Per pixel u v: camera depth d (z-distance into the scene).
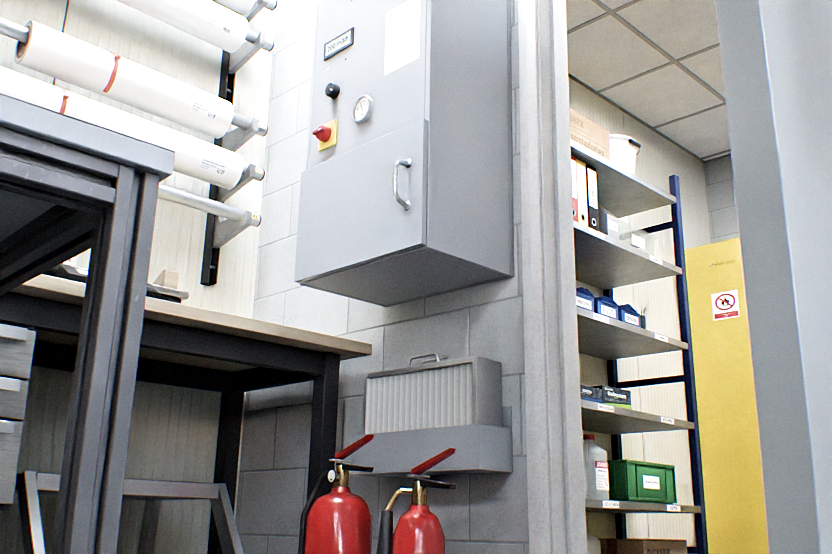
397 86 1.988
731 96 0.724
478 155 1.985
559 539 1.773
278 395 2.555
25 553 1.643
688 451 4.648
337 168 2.059
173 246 2.598
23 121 0.839
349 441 2.280
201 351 1.973
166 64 2.711
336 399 2.222
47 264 1.115
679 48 4.246
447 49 1.979
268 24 3.057
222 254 2.719
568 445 1.841
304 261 2.070
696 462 3.773
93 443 0.833
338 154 2.097
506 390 1.936
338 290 2.137
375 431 2.082
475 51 2.058
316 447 2.169
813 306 0.671
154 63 2.679
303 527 1.913
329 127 2.140
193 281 2.623
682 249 4.078
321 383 2.213
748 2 0.733
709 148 5.343
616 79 4.544
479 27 2.090
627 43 4.210
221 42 2.644
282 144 2.858
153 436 2.431
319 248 2.038
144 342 1.876
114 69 2.300
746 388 4.491
